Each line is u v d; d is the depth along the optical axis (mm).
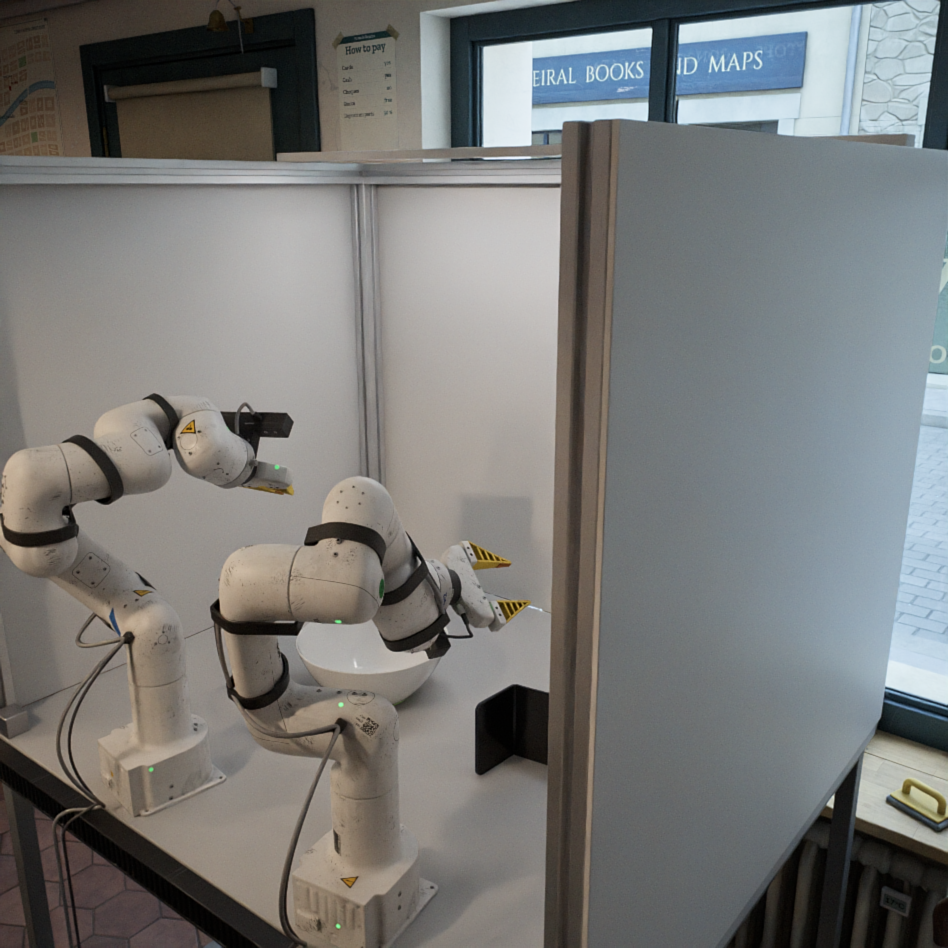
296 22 2455
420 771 1435
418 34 2244
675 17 1973
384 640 1163
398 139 2354
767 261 866
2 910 2431
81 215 1543
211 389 1802
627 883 868
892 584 1473
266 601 978
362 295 2046
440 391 2013
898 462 1368
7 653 1535
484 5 2144
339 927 1095
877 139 1168
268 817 1331
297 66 2488
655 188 683
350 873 1111
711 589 900
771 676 1088
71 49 3120
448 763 1454
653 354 725
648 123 659
